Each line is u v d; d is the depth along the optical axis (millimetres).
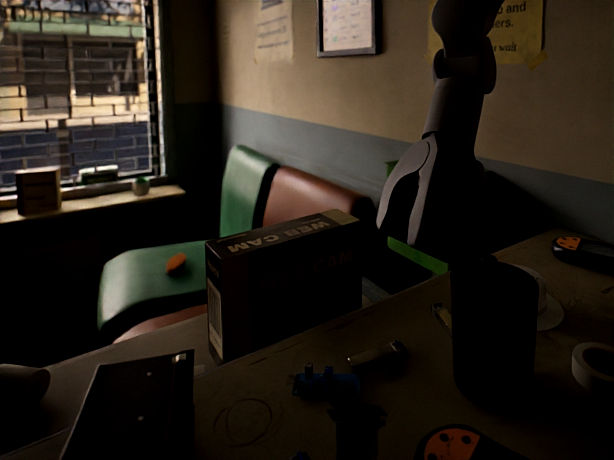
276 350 435
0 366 499
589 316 488
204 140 2621
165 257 1697
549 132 773
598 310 500
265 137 1931
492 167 883
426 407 360
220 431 338
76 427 251
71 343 1899
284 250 568
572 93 734
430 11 1009
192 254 1744
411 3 1067
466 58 533
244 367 411
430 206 431
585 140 719
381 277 1231
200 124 2602
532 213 810
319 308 607
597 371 375
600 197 703
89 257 2081
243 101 2158
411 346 439
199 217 2626
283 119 1755
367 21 1216
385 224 490
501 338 346
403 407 360
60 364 559
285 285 571
